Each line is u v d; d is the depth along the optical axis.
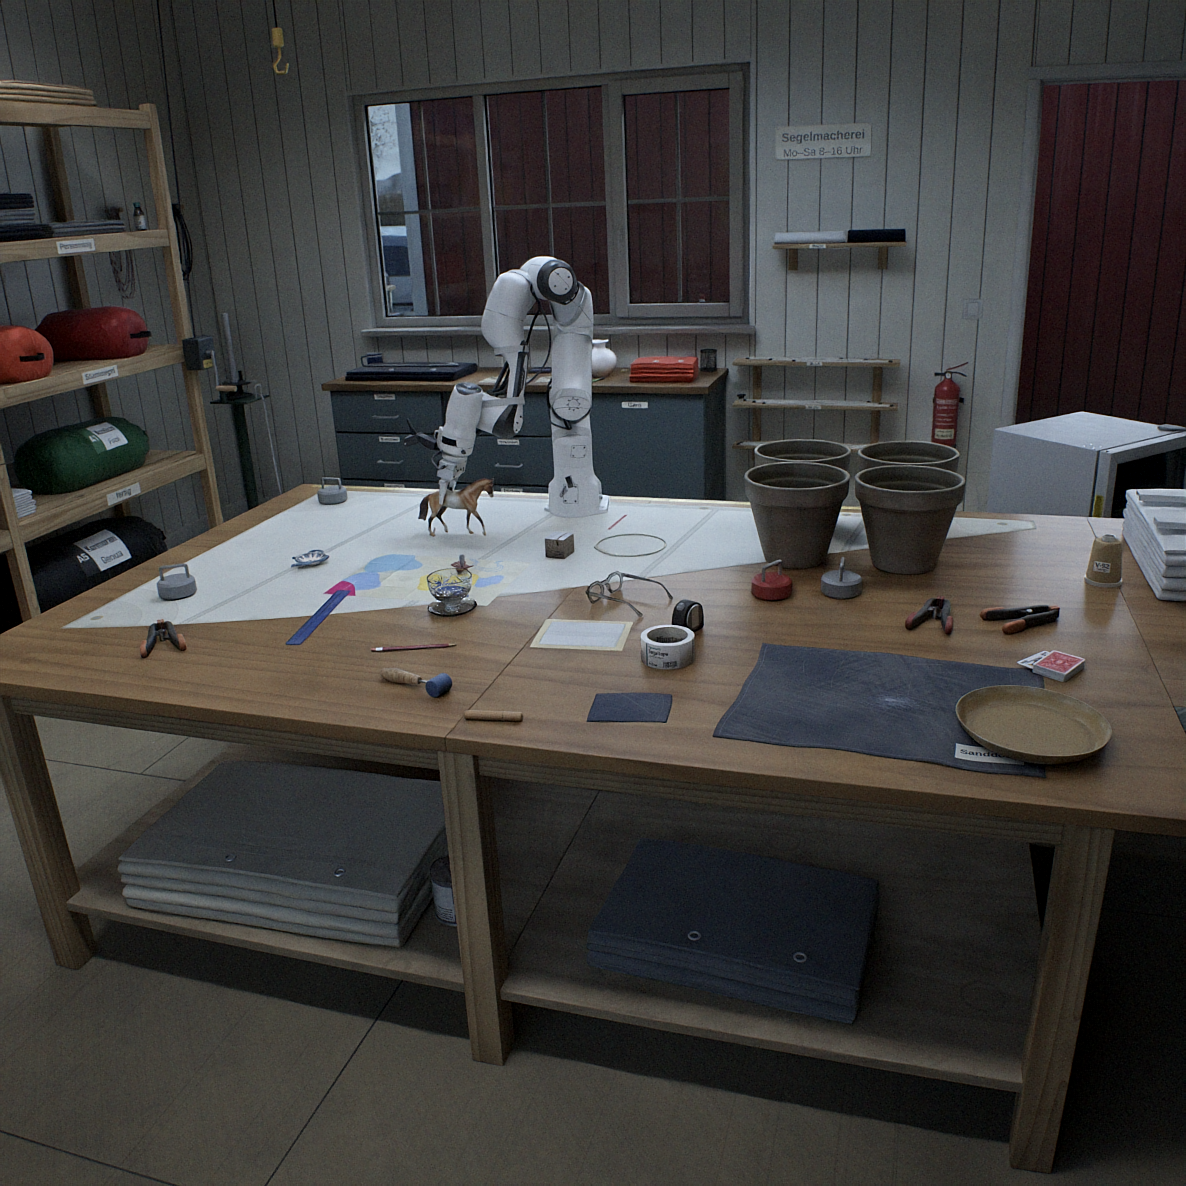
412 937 2.224
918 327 4.692
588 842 2.529
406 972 2.124
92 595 2.526
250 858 2.272
